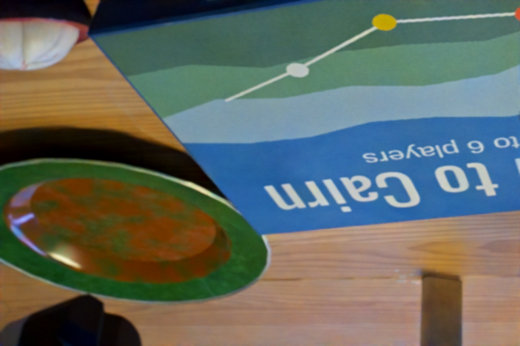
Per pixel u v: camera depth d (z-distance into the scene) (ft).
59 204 1.897
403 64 1.222
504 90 1.259
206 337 2.521
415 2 1.120
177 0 1.193
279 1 1.136
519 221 1.898
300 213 1.576
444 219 1.905
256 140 1.392
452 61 1.212
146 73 1.264
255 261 1.974
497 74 1.231
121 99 1.600
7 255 2.004
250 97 1.300
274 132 1.371
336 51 1.206
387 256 2.059
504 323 2.346
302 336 2.483
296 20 1.158
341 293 2.238
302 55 1.216
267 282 2.204
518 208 1.527
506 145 1.372
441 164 1.424
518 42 1.174
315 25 1.164
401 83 1.257
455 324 2.044
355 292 2.229
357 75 1.246
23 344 0.425
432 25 1.154
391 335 2.448
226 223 1.847
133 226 1.963
